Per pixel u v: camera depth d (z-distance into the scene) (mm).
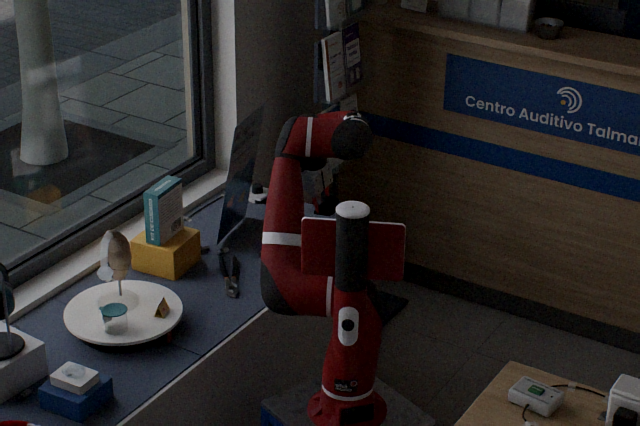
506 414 2573
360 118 3277
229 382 3368
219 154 4118
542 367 4185
